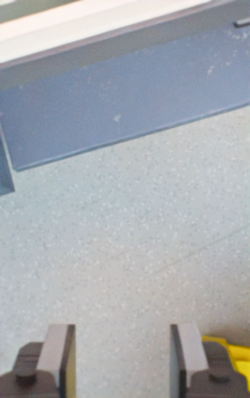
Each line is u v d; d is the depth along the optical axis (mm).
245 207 1296
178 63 1054
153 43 445
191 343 199
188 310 1286
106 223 1311
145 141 1320
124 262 1302
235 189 1300
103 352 1289
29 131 1060
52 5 418
